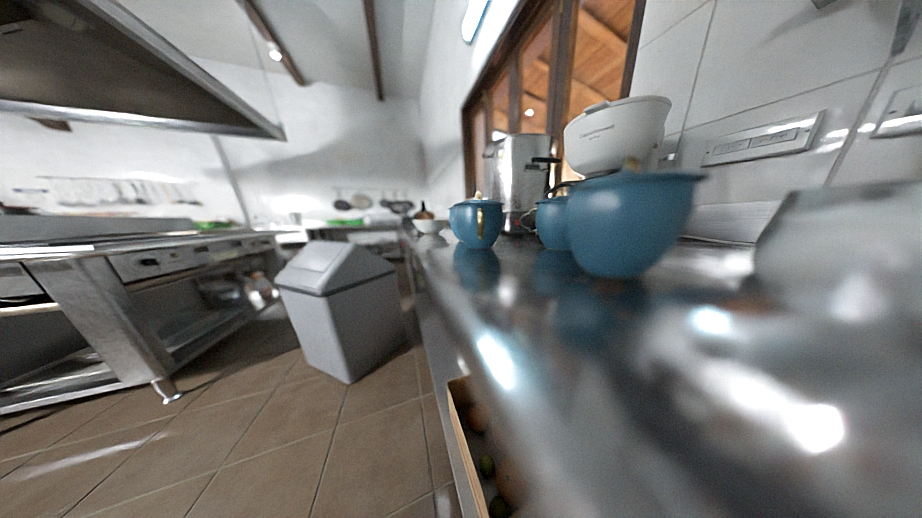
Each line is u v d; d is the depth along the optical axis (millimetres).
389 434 646
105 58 982
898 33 229
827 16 280
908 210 78
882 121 249
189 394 815
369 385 840
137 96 1151
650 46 462
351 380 836
